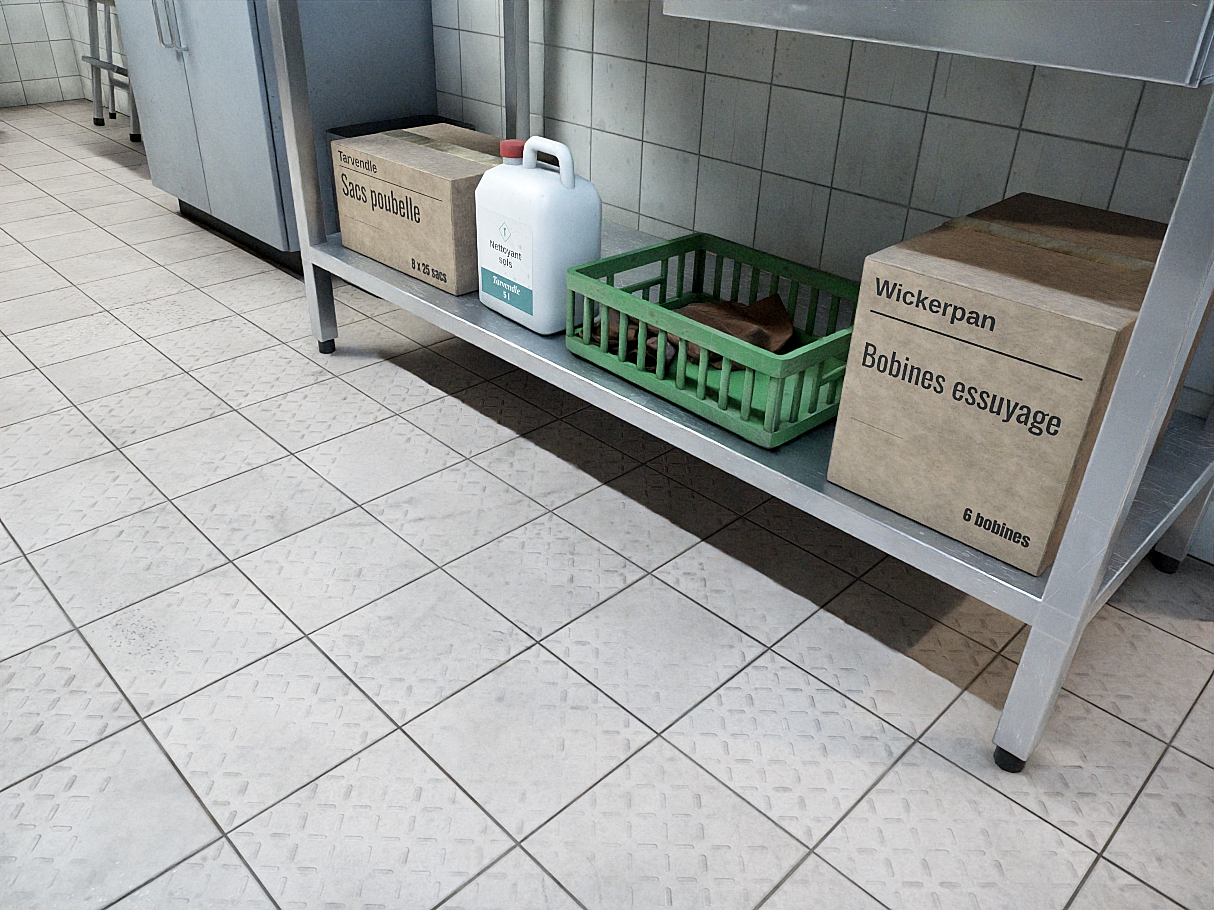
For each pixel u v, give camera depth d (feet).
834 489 3.611
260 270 7.688
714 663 3.864
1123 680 3.836
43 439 5.261
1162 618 4.184
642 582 4.310
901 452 3.366
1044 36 2.388
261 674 3.734
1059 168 4.431
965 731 3.577
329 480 4.981
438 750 3.429
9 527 4.533
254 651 3.846
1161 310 2.496
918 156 4.918
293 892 2.921
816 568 4.437
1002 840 3.156
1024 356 2.920
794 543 4.610
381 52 7.189
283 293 7.263
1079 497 2.842
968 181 4.769
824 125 5.248
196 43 7.114
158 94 7.966
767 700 3.692
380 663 3.809
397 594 4.187
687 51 5.743
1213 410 4.062
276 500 4.802
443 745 3.450
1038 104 4.399
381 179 5.338
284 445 5.279
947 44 2.571
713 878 3.007
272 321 6.788
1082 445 2.896
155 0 7.169
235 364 6.157
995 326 2.953
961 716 3.644
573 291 4.437
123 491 4.833
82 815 3.136
